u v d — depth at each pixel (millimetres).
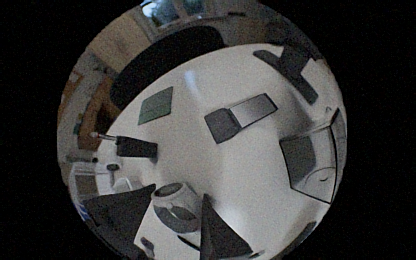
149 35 624
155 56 159
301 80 76
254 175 84
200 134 114
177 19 565
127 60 668
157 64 182
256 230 58
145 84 213
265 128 93
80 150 323
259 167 85
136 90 209
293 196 57
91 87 489
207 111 120
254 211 70
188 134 118
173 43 142
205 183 97
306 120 73
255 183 81
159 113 141
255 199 75
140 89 215
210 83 132
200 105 125
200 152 108
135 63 146
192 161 108
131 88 194
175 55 177
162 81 174
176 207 96
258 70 116
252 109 94
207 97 126
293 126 81
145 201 62
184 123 124
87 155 417
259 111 91
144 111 155
